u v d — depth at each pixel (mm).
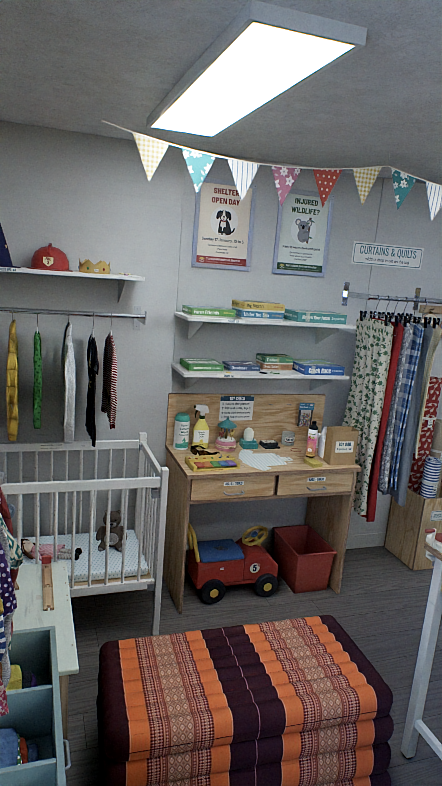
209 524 3490
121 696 1831
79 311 2693
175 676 1931
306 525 3582
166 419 3233
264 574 3197
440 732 2351
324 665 2021
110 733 1693
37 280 2835
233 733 1757
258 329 3276
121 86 1953
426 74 1612
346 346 3488
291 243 3207
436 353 3715
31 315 2866
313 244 3251
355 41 1342
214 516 3487
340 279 3364
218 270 3115
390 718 1939
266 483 2972
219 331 3204
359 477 3317
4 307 2586
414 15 1263
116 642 2118
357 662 2037
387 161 2829
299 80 1641
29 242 2781
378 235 3372
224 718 1761
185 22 1395
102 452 3160
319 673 1977
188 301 3105
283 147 2701
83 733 2204
